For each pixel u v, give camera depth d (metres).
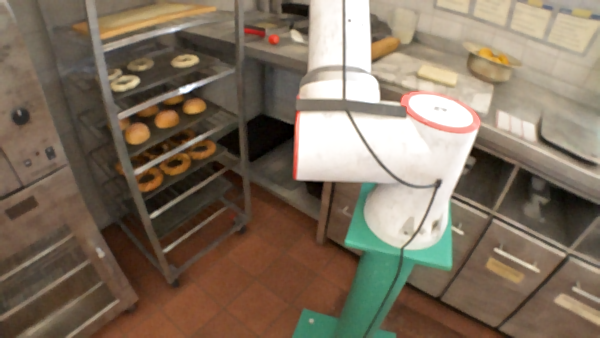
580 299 0.768
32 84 0.522
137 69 0.976
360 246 0.483
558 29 0.965
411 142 0.387
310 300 1.280
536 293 0.867
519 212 0.891
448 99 0.442
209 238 1.521
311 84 0.408
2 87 0.477
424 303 1.268
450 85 0.896
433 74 0.916
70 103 1.072
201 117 1.094
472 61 1.061
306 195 1.558
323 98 0.394
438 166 0.397
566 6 0.915
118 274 0.945
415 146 0.387
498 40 1.157
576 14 0.905
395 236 0.471
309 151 0.385
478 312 1.072
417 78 0.932
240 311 1.216
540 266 0.823
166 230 1.162
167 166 1.134
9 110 0.501
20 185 0.569
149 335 1.072
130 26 0.733
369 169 0.400
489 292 1.000
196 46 1.475
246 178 1.324
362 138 0.358
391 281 0.567
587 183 0.611
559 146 0.675
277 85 2.122
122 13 0.883
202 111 1.135
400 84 0.891
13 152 0.534
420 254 0.468
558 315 0.838
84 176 1.301
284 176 1.668
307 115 0.387
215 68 1.727
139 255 1.390
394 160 0.392
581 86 0.997
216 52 1.682
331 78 0.393
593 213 0.698
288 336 1.140
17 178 0.559
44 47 0.935
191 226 1.574
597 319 0.760
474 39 1.227
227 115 1.968
